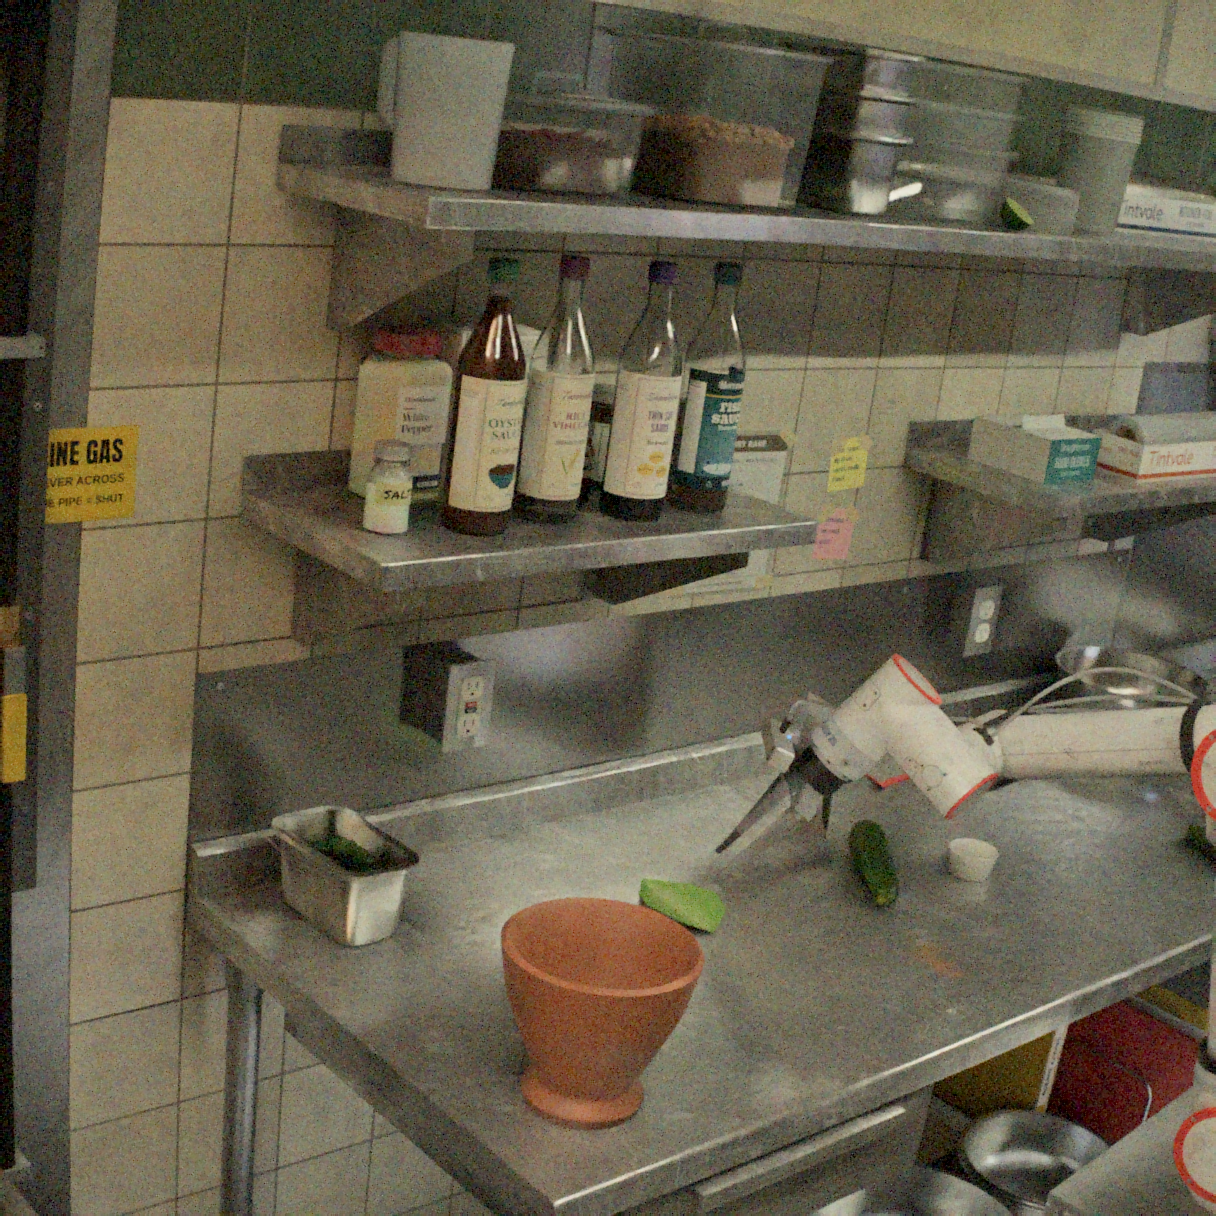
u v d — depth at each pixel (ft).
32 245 5.491
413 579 5.977
